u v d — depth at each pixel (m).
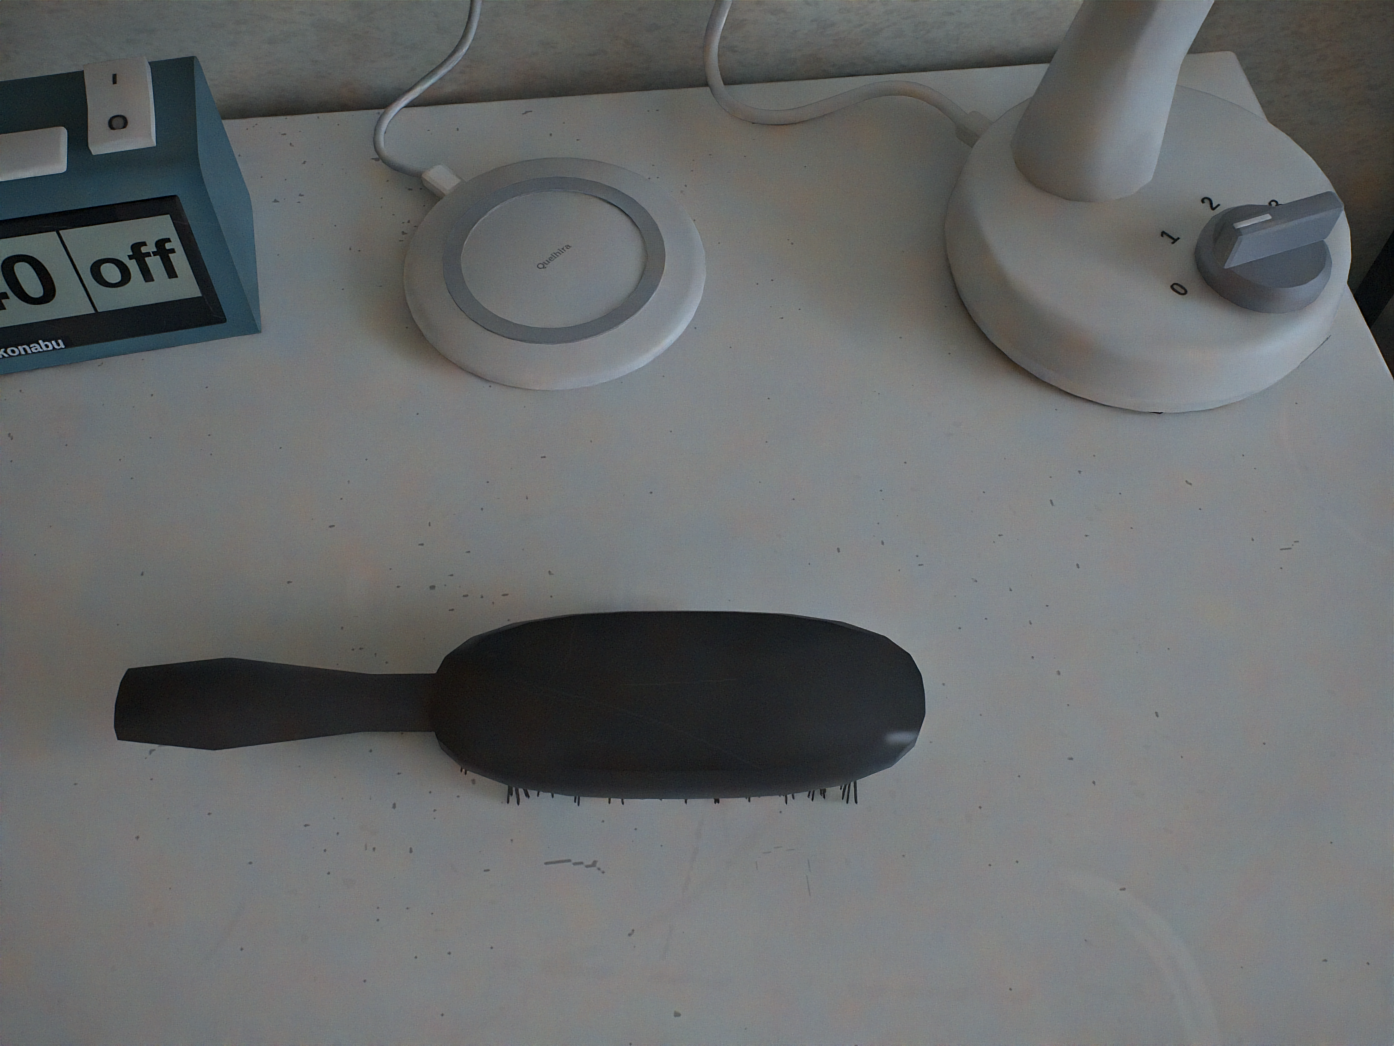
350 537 0.392
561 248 0.440
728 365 0.429
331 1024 0.322
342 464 0.406
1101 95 0.398
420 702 0.334
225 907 0.336
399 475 0.404
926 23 0.510
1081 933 0.338
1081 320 0.404
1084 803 0.356
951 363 0.432
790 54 0.514
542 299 0.428
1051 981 0.331
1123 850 0.349
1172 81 0.400
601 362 0.416
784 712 0.332
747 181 0.472
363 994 0.325
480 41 0.490
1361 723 0.370
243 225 0.433
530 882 0.341
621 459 0.409
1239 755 0.364
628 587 0.386
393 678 0.338
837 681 0.337
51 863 0.340
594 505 0.400
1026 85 0.502
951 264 0.438
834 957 0.333
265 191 0.464
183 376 0.421
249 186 0.465
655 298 0.429
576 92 0.515
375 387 0.421
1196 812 0.355
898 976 0.331
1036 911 0.340
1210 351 0.399
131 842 0.344
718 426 0.417
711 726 0.329
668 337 0.424
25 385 0.418
